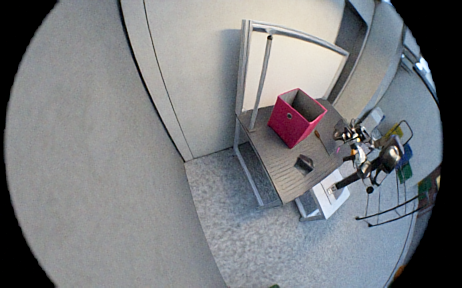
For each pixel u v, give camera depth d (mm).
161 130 902
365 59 757
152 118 738
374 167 416
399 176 1000
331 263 706
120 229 187
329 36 607
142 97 609
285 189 674
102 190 186
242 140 1622
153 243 285
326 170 723
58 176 76
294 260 862
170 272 260
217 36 554
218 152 1619
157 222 381
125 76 403
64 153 100
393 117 1266
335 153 796
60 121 93
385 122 1631
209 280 504
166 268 258
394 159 207
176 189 820
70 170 108
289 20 507
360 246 675
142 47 447
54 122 77
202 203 1277
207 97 911
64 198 76
